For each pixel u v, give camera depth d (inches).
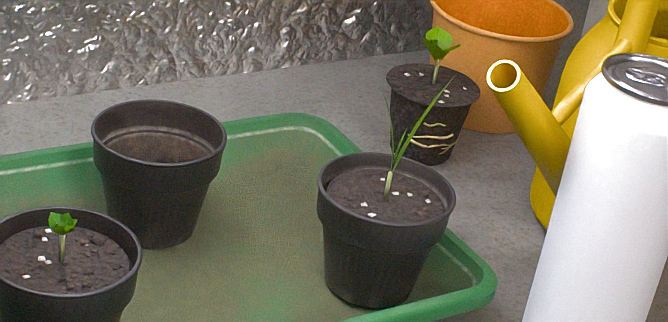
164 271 24.96
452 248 25.54
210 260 25.54
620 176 21.51
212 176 24.85
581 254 22.49
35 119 29.75
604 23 27.18
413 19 35.91
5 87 29.97
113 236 21.98
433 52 29.55
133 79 31.86
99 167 24.53
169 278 24.77
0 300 20.19
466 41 31.30
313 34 34.25
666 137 21.01
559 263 22.95
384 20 35.35
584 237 22.34
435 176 25.08
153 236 25.08
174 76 32.49
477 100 32.03
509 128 32.61
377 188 24.78
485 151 31.67
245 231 26.69
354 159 25.30
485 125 32.41
